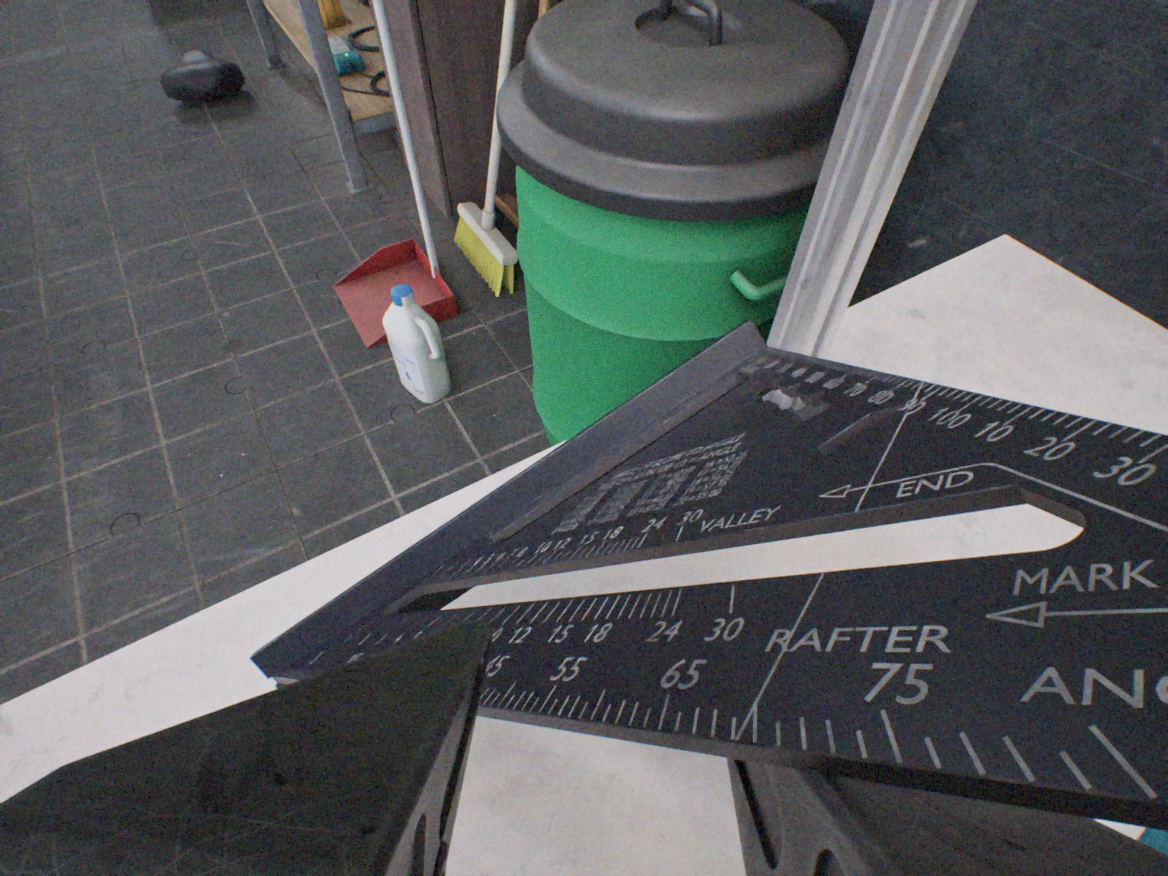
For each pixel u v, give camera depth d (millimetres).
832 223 237
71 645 971
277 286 1494
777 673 69
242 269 1531
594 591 266
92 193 1726
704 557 277
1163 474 61
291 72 2190
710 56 666
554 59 671
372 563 273
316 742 54
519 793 220
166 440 1213
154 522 1104
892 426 101
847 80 687
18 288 1480
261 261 1551
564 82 652
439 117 1373
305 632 204
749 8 752
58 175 1777
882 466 93
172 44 2322
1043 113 656
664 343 814
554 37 703
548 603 123
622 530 133
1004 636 56
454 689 69
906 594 68
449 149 1434
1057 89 637
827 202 230
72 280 1500
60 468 1173
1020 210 713
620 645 94
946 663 57
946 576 66
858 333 365
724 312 785
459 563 188
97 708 236
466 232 1529
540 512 191
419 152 1533
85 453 1193
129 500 1131
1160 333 367
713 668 76
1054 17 615
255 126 1958
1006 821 53
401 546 278
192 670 245
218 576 1044
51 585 1031
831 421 117
